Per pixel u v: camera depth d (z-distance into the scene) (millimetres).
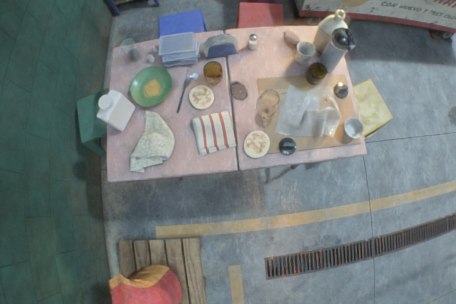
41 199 1028
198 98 1041
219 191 1697
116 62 1097
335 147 1011
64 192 1241
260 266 1601
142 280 1132
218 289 1573
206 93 1045
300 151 1009
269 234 1641
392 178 1694
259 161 1004
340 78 1064
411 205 1652
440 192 1662
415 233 1611
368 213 1652
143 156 975
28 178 950
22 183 903
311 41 1104
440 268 1541
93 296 1297
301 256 1609
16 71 872
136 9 1995
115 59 1101
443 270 1536
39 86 1061
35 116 1032
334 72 1074
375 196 1673
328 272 1582
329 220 1650
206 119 1008
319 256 1616
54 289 962
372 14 1615
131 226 1656
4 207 763
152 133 990
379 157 1725
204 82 1068
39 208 1001
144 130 1033
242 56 1090
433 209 1639
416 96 1816
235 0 1989
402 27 1953
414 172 1699
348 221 1645
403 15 1579
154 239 1639
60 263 1073
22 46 895
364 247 1618
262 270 1595
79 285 1188
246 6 1456
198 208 1677
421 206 1648
